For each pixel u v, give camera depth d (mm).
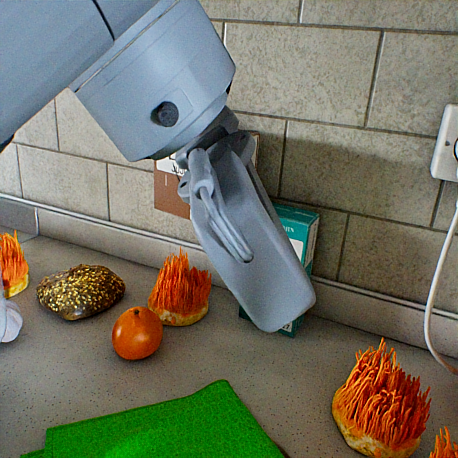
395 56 455
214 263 194
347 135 499
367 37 460
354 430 382
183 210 523
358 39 464
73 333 502
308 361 491
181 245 638
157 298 544
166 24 197
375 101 476
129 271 655
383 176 497
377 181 502
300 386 452
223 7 510
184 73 205
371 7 449
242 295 199
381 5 445
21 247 700
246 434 370
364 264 540
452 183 471
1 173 754
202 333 522
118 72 198
